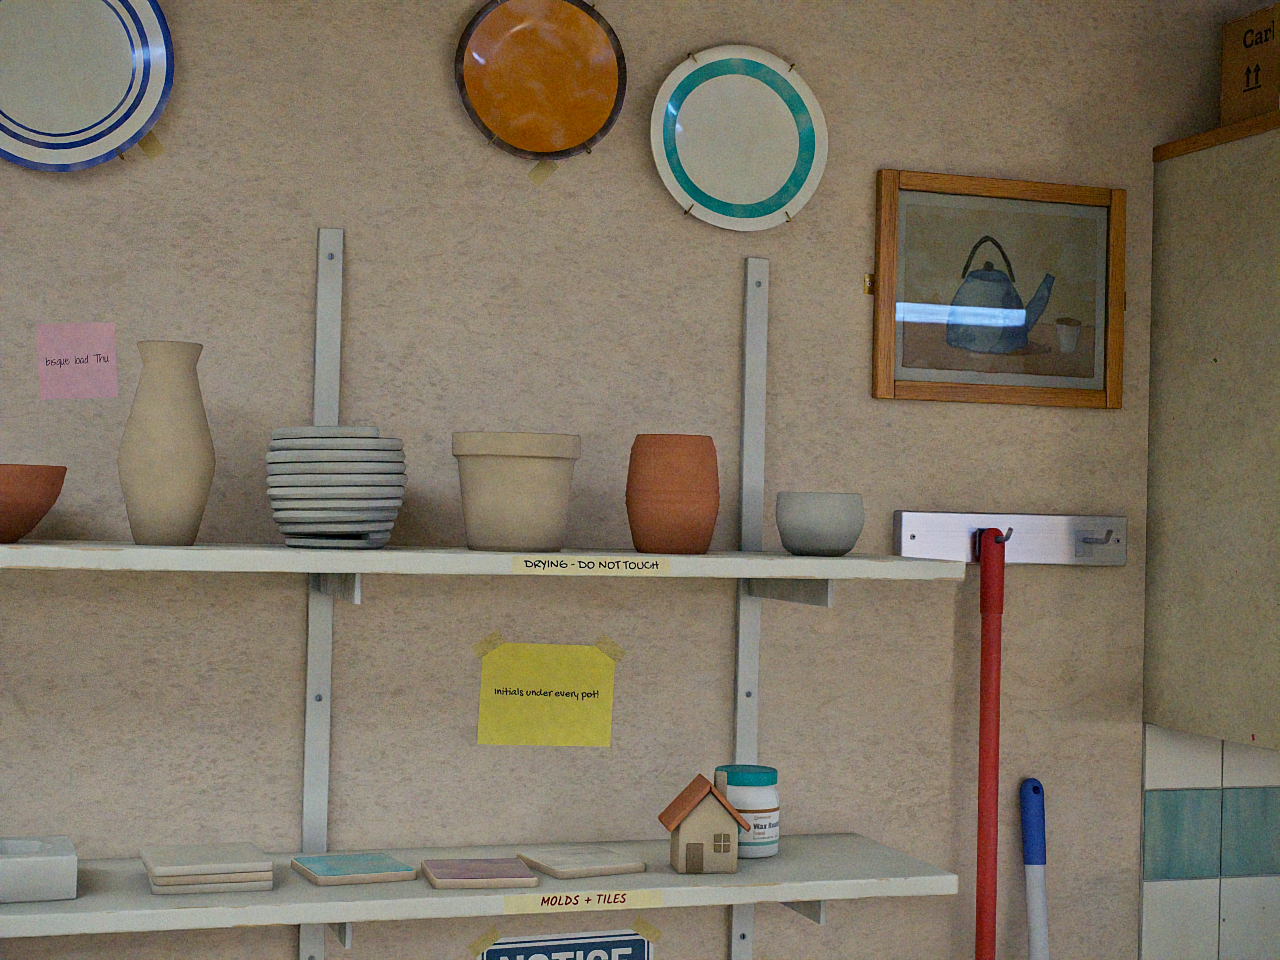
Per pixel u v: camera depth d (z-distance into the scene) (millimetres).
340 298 1965
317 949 1953
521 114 2030
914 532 2162
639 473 1915
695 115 2093
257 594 1950
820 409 2150
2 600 1872
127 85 1900
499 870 1833
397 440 1811
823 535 1943
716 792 1886
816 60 2152
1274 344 2061
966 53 2212
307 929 1950
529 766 2040
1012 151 2230
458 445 1850
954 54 2207
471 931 2019
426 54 2010
